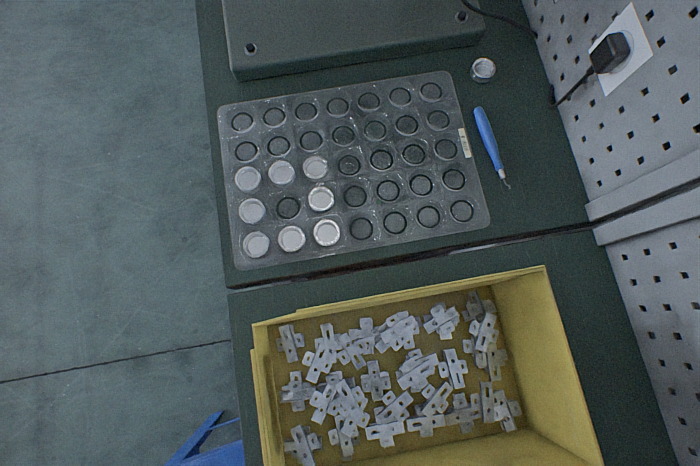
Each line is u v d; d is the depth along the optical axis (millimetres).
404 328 468
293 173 546
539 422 446
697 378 429
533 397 451
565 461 370
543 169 565
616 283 527
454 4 587
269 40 573
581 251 537
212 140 575
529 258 535
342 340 481
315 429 482
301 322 511
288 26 578
